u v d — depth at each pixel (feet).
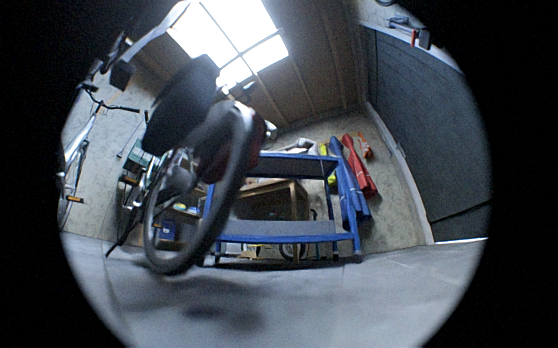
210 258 4.280
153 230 4.413
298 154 3.622
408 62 2.004
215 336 0.433
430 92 1.793
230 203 0.914
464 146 1.373
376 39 2.648
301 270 2.489
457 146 1.540
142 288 0.751
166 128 1.086
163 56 4.273
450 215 1.972
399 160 4.057
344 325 0.504
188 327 0.458
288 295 1.088
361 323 0.486
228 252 5.150
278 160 3.872
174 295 0.806
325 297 0.961
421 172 3.027
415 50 1.614
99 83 2.769
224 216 0.893
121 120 3.720
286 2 3.000
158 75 5.029
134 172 3.764
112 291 0.528
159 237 4.236
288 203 6.501
